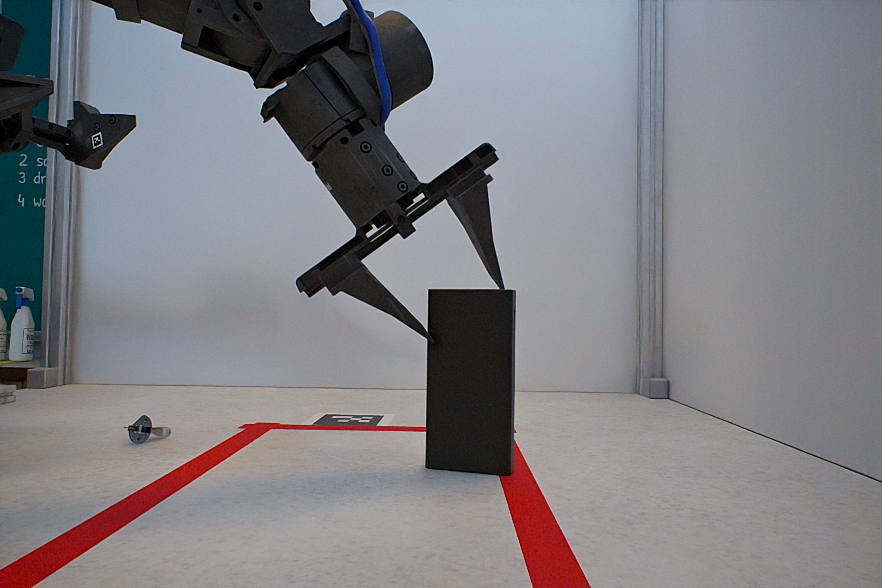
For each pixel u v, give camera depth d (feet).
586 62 3.149
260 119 3.152
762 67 2.089
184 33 1.359
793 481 1.484
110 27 3.172
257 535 1.077
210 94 3.158
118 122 1.906
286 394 2.856
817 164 1.770
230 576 0.911
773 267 1.999
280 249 3.131
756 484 1.453
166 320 3.124
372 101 1.419
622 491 1.378
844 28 1.658
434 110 3.147
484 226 1.455
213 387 3.066
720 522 1.182
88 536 1.058
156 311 3.126
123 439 1.836
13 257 6.876
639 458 1.696
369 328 3.116
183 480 1.409
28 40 6.951
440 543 1.053
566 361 3.104
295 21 1.326
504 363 1.497
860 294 1.578
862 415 1.564
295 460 1.614
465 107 3.147
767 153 2.048
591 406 2.633
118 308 3.128
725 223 2.348
